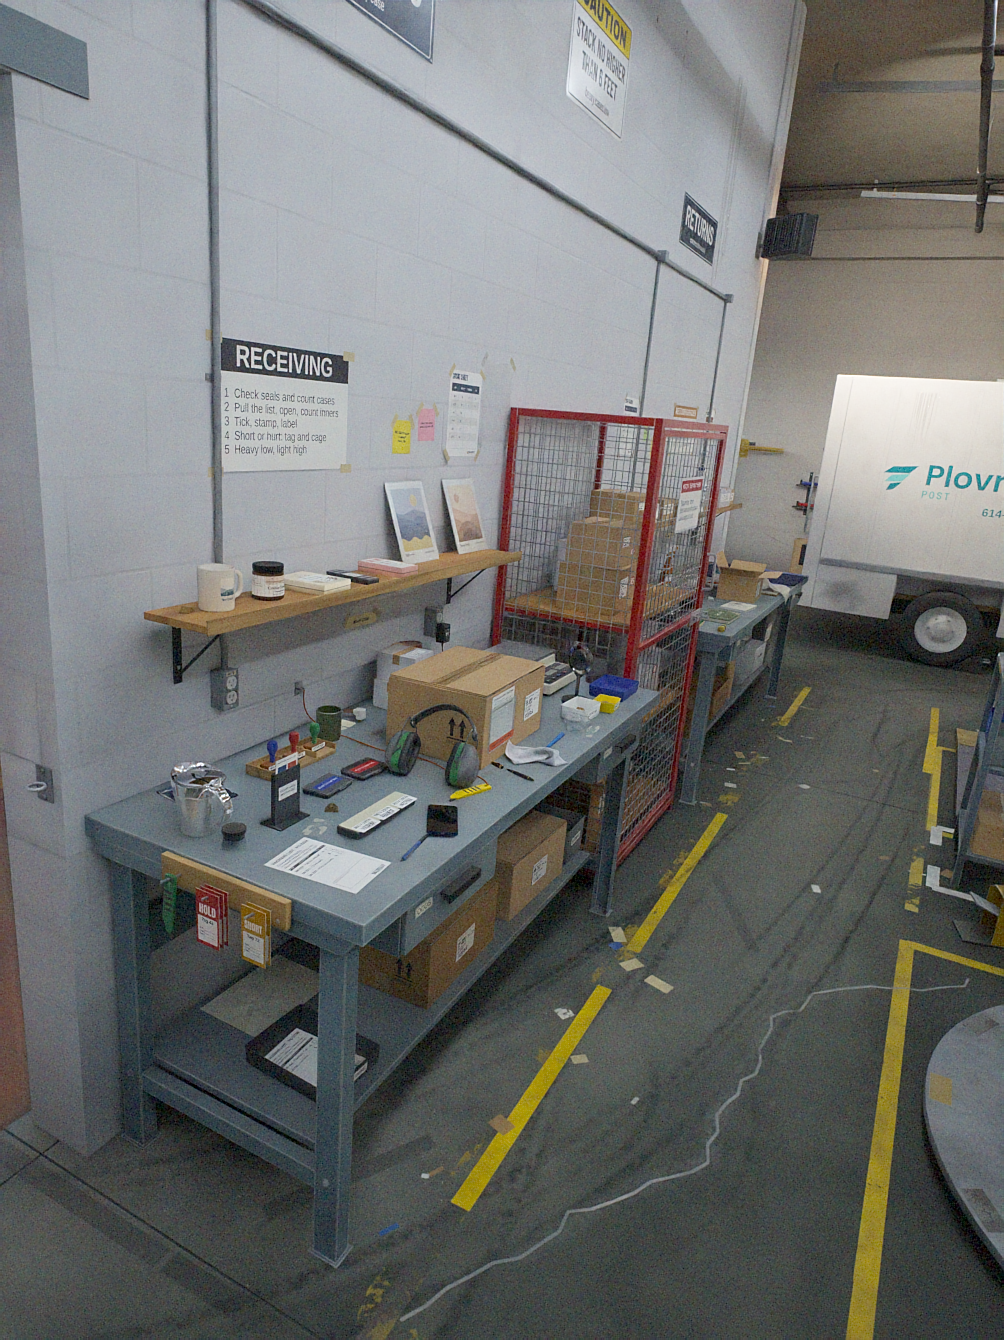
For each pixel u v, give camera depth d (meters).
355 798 2.098
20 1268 1.851
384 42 2.270
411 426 2.720
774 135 5.804
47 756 1.845
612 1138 2.309
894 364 10.486
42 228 1.571
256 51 1.913
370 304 2.432
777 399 11.181
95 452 1.758
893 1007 2.939
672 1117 2.396
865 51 6.407
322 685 2.588
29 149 1.523
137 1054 2.093
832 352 10.769
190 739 2.152
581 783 3.544
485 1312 1.837
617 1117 2.380
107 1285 1.830
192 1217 1.995
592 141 3.446
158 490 1.915
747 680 5.804
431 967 2.348
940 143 8.211
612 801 3.271
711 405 5.710
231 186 1.926
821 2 5.741
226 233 1.939
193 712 2.143
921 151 8.475
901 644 8.318
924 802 4.657
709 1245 2.028
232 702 2.189
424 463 2.837
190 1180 2.088
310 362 2.258
